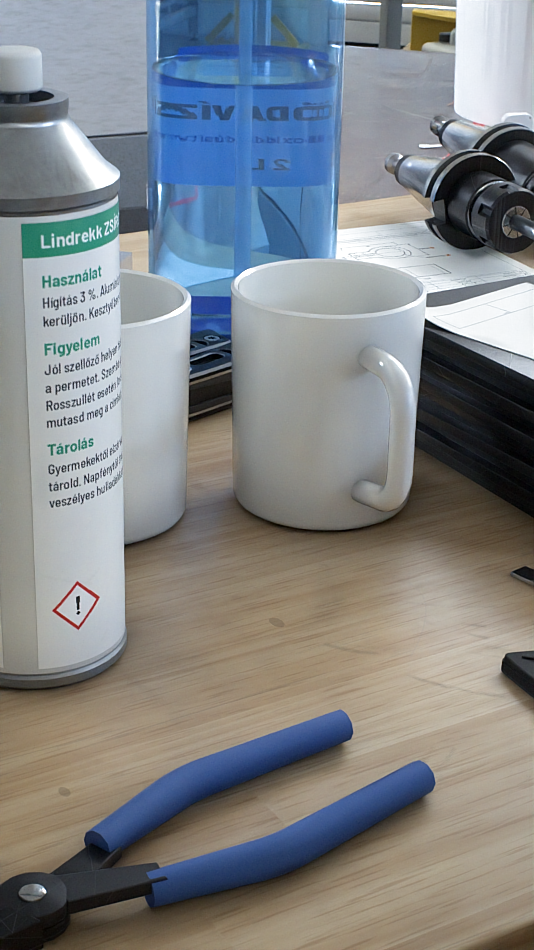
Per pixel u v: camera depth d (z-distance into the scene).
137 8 3.185
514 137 1.165
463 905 0.484
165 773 0.543
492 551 0.697
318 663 0.610
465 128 1.218
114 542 0.587
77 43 3.157
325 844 0.499
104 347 0.554
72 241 0.529
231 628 0.632
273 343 0.679
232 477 0.761
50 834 0.512
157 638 0.624
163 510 0.697
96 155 0.542
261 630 0.631
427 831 0.517
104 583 0.586
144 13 3.193
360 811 0.509
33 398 0.544
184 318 0.676
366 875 0.496
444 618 0.643
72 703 0.581
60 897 0.467
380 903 0.485
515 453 0.729
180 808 0.518
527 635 0.632
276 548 0.695
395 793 0.518
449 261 1.082
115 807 0.525
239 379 0.703
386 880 0.494
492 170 1.093
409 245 1.115
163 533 0.706
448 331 0.754
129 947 0.465
